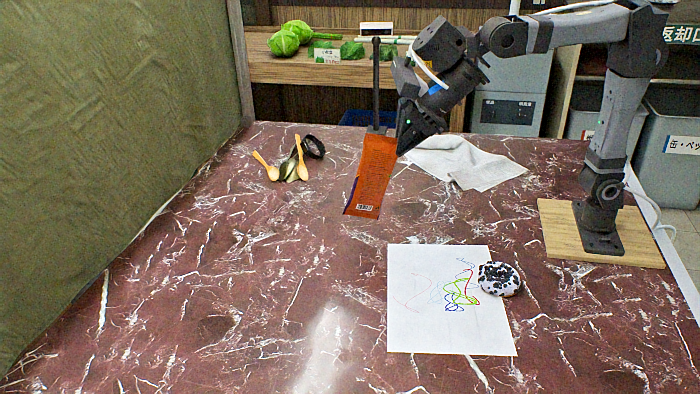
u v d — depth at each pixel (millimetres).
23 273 849
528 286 970
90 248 1006
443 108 899
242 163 1432
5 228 807
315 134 1584
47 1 852
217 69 1465
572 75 2308
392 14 2774
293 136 1576
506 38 853
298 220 1182
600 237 1044
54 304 926
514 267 1018
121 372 824
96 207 1008
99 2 971
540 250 1062
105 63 1004
